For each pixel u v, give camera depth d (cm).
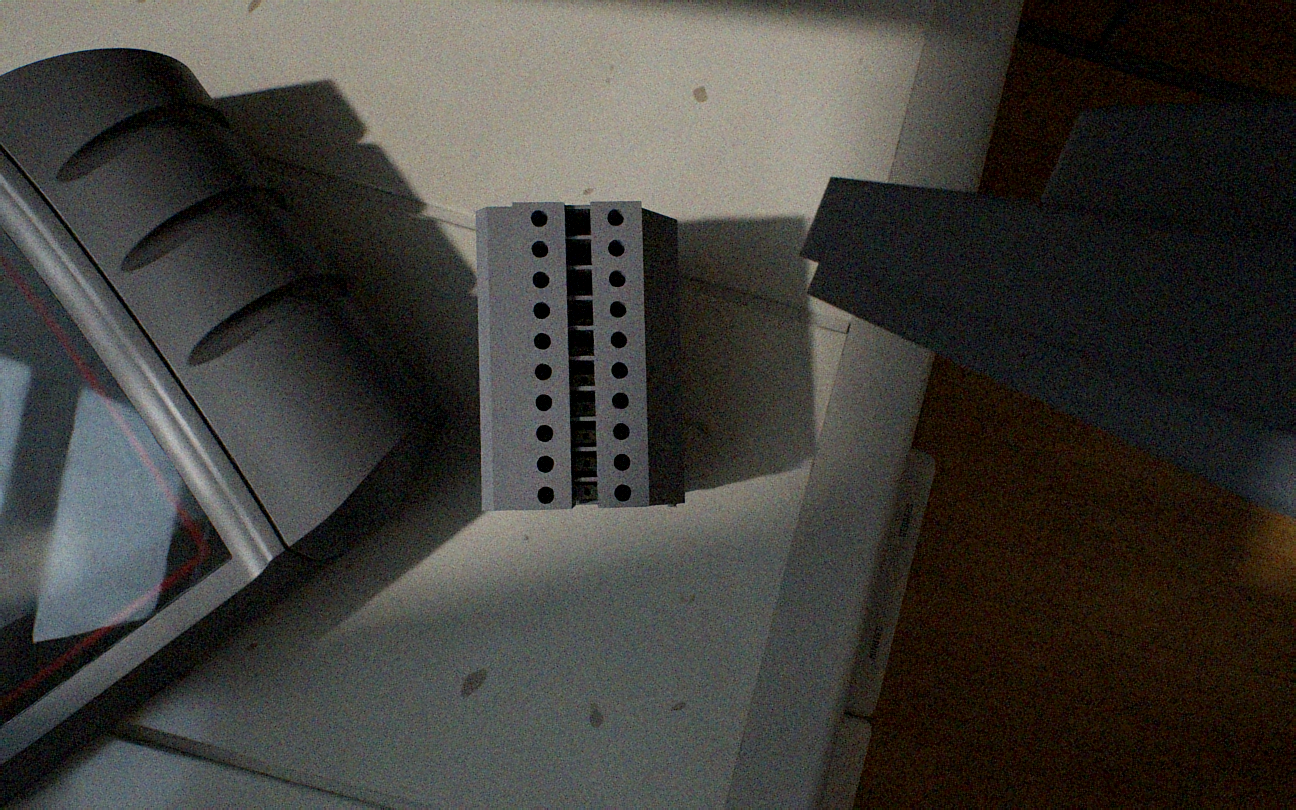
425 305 21.3
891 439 21.6
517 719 21.0
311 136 21.4
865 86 22.0
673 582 21.2
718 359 21.5
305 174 21.5
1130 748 105.1
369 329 18.6
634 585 21.2
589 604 21.1
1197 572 106.4
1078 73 108.8
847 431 21.6
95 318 17.3
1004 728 104.7
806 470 21.5
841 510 21.5
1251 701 105.9
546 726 21.0
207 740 20.7
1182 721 105.5
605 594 21.2
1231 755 105.5
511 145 21.6
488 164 21.5
